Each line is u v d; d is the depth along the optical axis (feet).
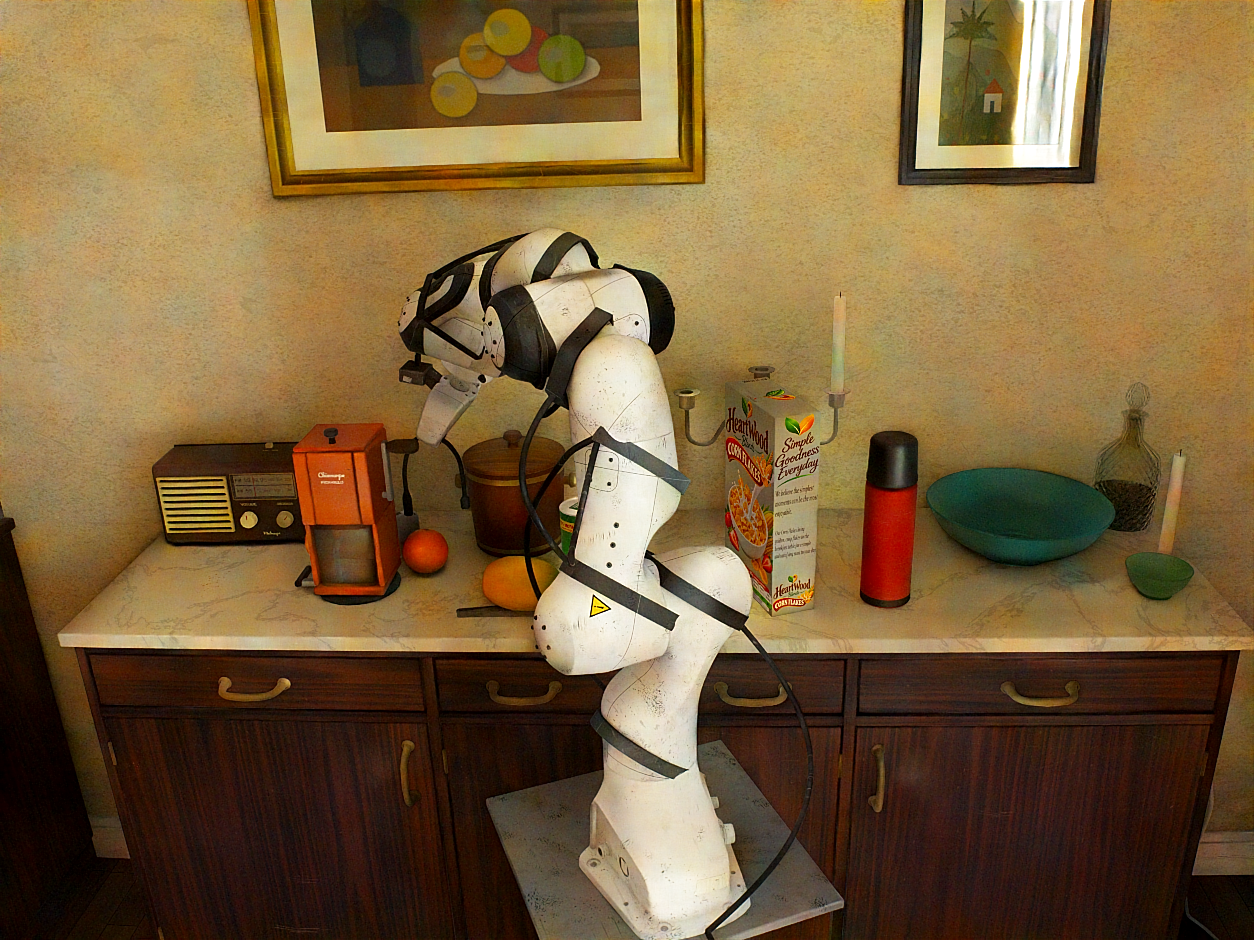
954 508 6.194
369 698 5.564
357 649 5.403
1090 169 5.811
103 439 6.847
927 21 5.632
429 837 5.870
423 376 5.651
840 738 5.474
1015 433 6.450
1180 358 6.220
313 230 6.275
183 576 6.063
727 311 6.296
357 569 5.887
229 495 6.277
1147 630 5.163
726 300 6.273
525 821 4.569
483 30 5.782
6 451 6.924
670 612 3.834
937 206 6.003
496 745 5.619
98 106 6.088
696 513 6.625
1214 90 5.681
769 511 5.260
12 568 7.063
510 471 5.894
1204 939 6.951
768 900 4.097
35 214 6.340
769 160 5.973
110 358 6.643
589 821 4.556
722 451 6.610
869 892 5.820
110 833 7.971
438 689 5.520
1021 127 5.796
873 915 5.876
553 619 3.756
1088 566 5.796
